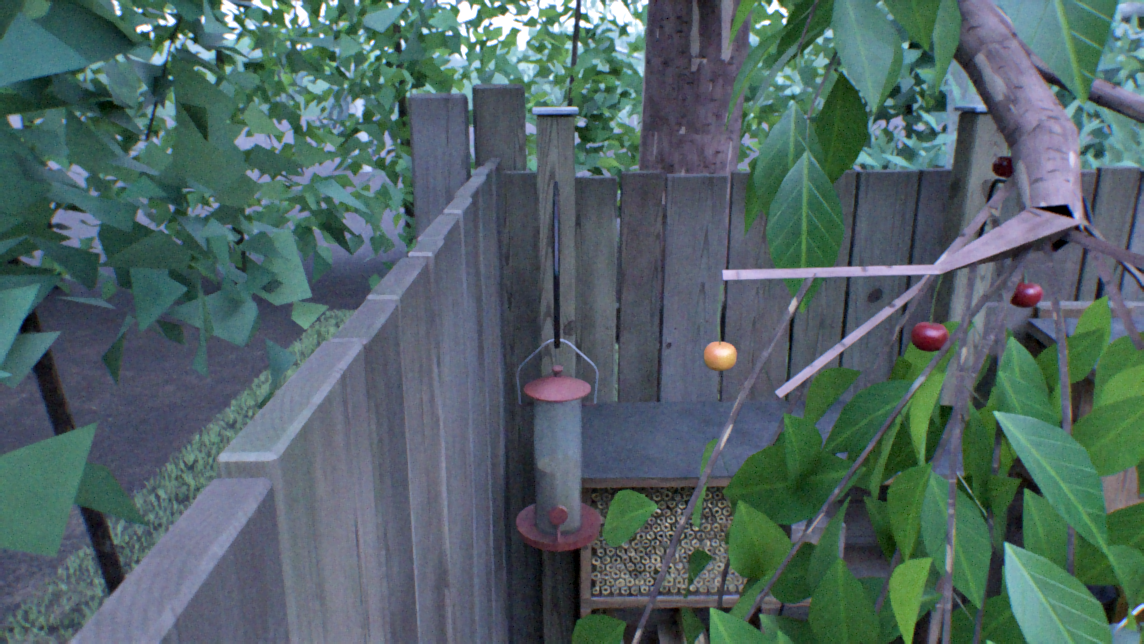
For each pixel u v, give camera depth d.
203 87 1.559
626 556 1.341
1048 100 0.680
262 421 0.286
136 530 3.513
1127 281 1.452
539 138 1.245
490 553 1.085
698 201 1.398
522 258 1.420
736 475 0.600
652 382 1.488
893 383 0.561
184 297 1.552
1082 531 0.435
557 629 1.488
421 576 0.540
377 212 1.716
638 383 1.488
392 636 0.440
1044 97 0.683
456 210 0.773
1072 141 0.631
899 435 0.619
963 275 1.318
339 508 0.336
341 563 0.338
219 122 1.599
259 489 0.246
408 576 0.487
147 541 3.405
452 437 0.677
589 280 1.429
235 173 1.275
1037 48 0.459
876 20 0.632
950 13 0.700
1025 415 0.490
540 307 1.320
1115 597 1.308
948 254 0.652
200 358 1.019
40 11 1.547
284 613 0.263
